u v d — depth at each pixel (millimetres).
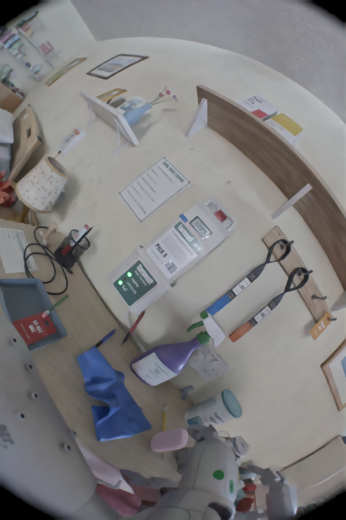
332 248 370
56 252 445
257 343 445
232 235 471
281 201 448
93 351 268
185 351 364
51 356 223
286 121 317
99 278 531
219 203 412
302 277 414
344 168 396
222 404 326
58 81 746
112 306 520
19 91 732
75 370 246
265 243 442
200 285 480
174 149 507
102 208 539
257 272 411
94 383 230
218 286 472
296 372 411
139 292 414
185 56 529
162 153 513
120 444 164
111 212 532
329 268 412
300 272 404
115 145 546
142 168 522
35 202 400
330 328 398
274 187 453
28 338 199
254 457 383
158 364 361
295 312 429
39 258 362
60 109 651
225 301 416
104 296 526
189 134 490
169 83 529
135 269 417
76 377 234
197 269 483
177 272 408
